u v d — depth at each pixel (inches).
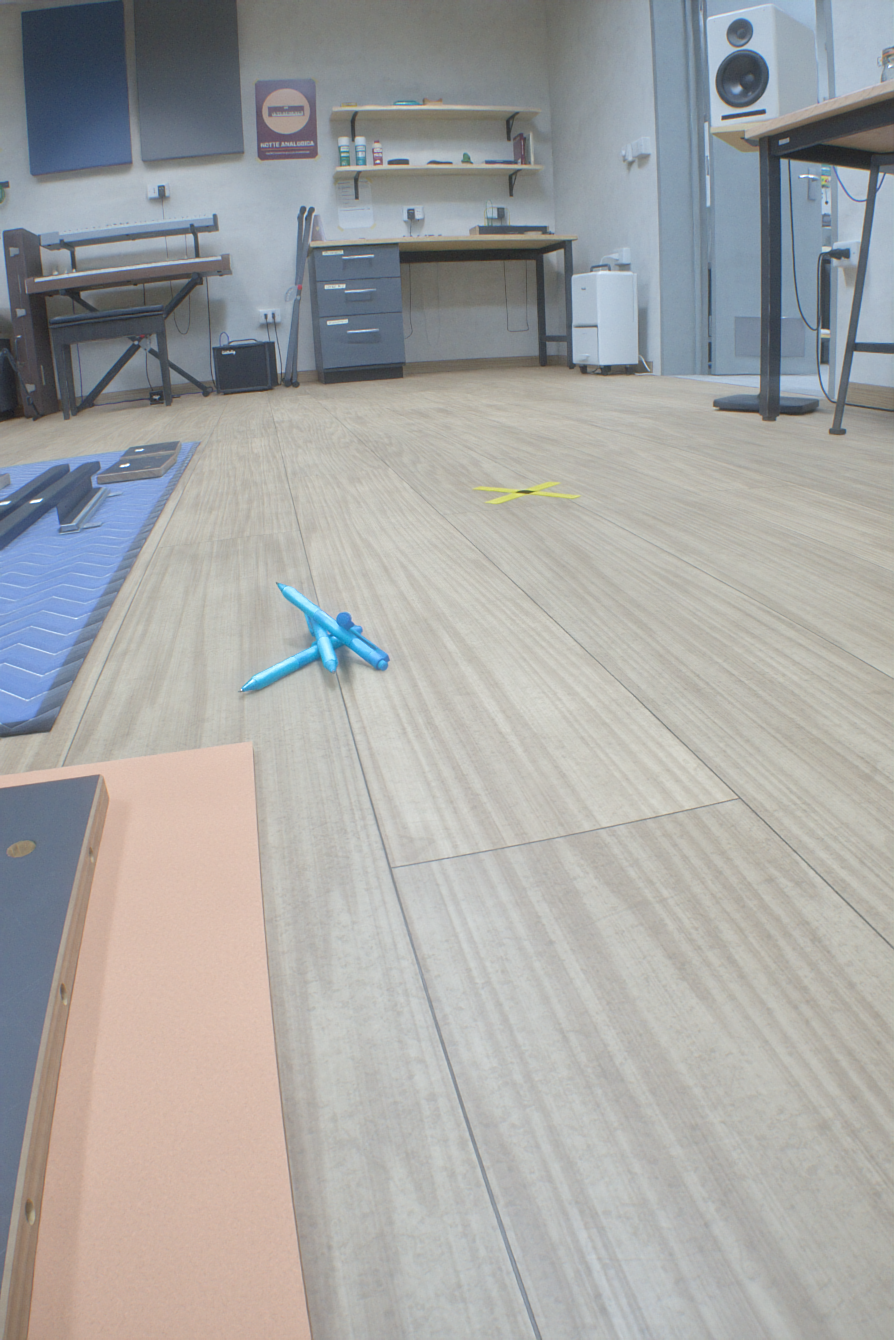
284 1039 11.49
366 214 184.69
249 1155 9.26
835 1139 9.18
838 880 14.23
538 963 12.90
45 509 52.07
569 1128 9.84
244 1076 10.50
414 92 176.78
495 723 21.09
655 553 35.33
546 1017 11.77
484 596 30.78
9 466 81.29
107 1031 11.20
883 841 15.19
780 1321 7.03
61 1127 9.47
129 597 33.11
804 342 157.43
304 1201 8.89
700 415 86.84
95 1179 8.75
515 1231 8.45
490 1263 8.07
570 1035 11.40
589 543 37.31
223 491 55.39
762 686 22.28
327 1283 7.84
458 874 15.28
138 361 183.46
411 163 182.80
